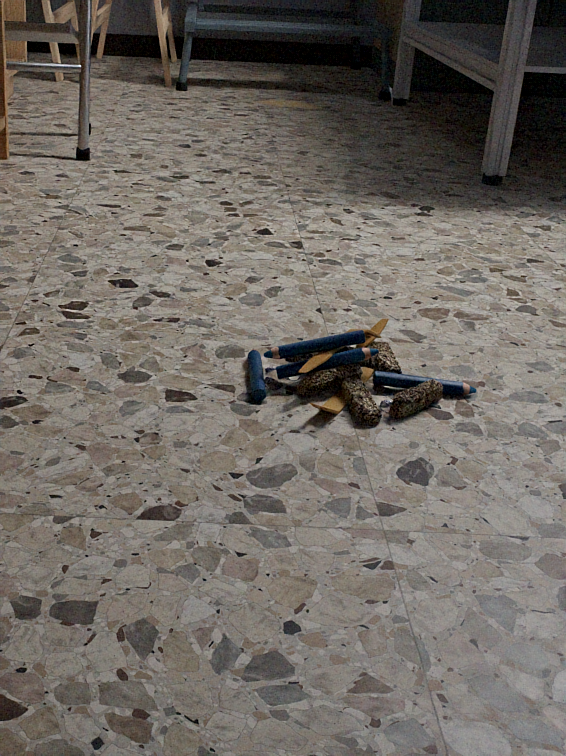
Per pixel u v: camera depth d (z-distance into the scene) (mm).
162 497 850
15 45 2541
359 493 870
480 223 1672
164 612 711
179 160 2000
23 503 832
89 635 685
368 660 674
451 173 1997
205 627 698
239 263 1427
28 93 2631
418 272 1425
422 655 681
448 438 969
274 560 774
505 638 701
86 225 1565
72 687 639
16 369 1071
